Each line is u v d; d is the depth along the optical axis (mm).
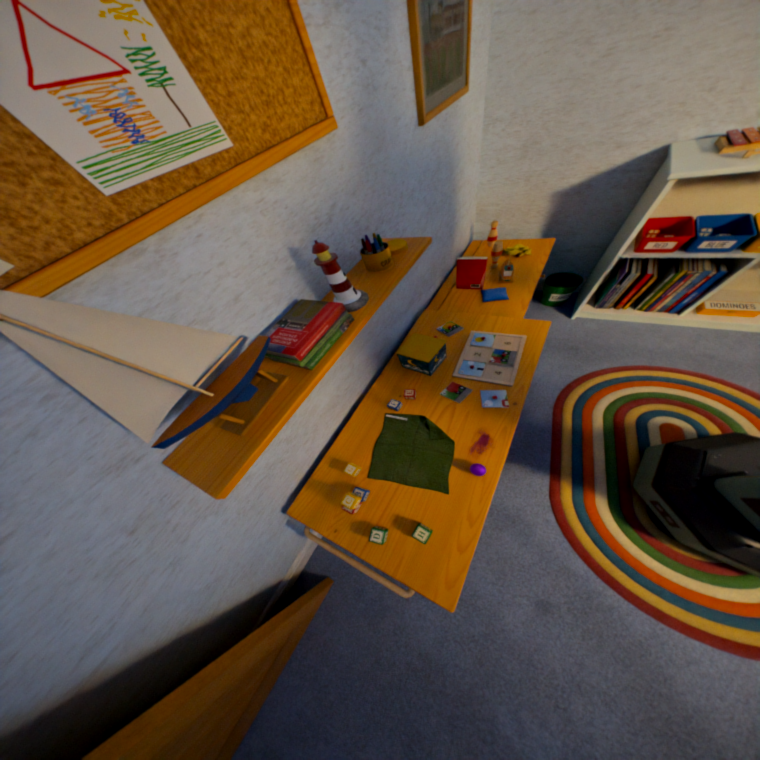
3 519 295
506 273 1155
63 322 232
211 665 533
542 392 1303
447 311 1133
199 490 512
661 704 693
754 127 845
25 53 206
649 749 658
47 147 230
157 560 487
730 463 774
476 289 1227
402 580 606
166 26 263
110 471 369
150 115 274
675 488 794
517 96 967
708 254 1002
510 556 950
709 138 886
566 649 788
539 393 1304
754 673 688
